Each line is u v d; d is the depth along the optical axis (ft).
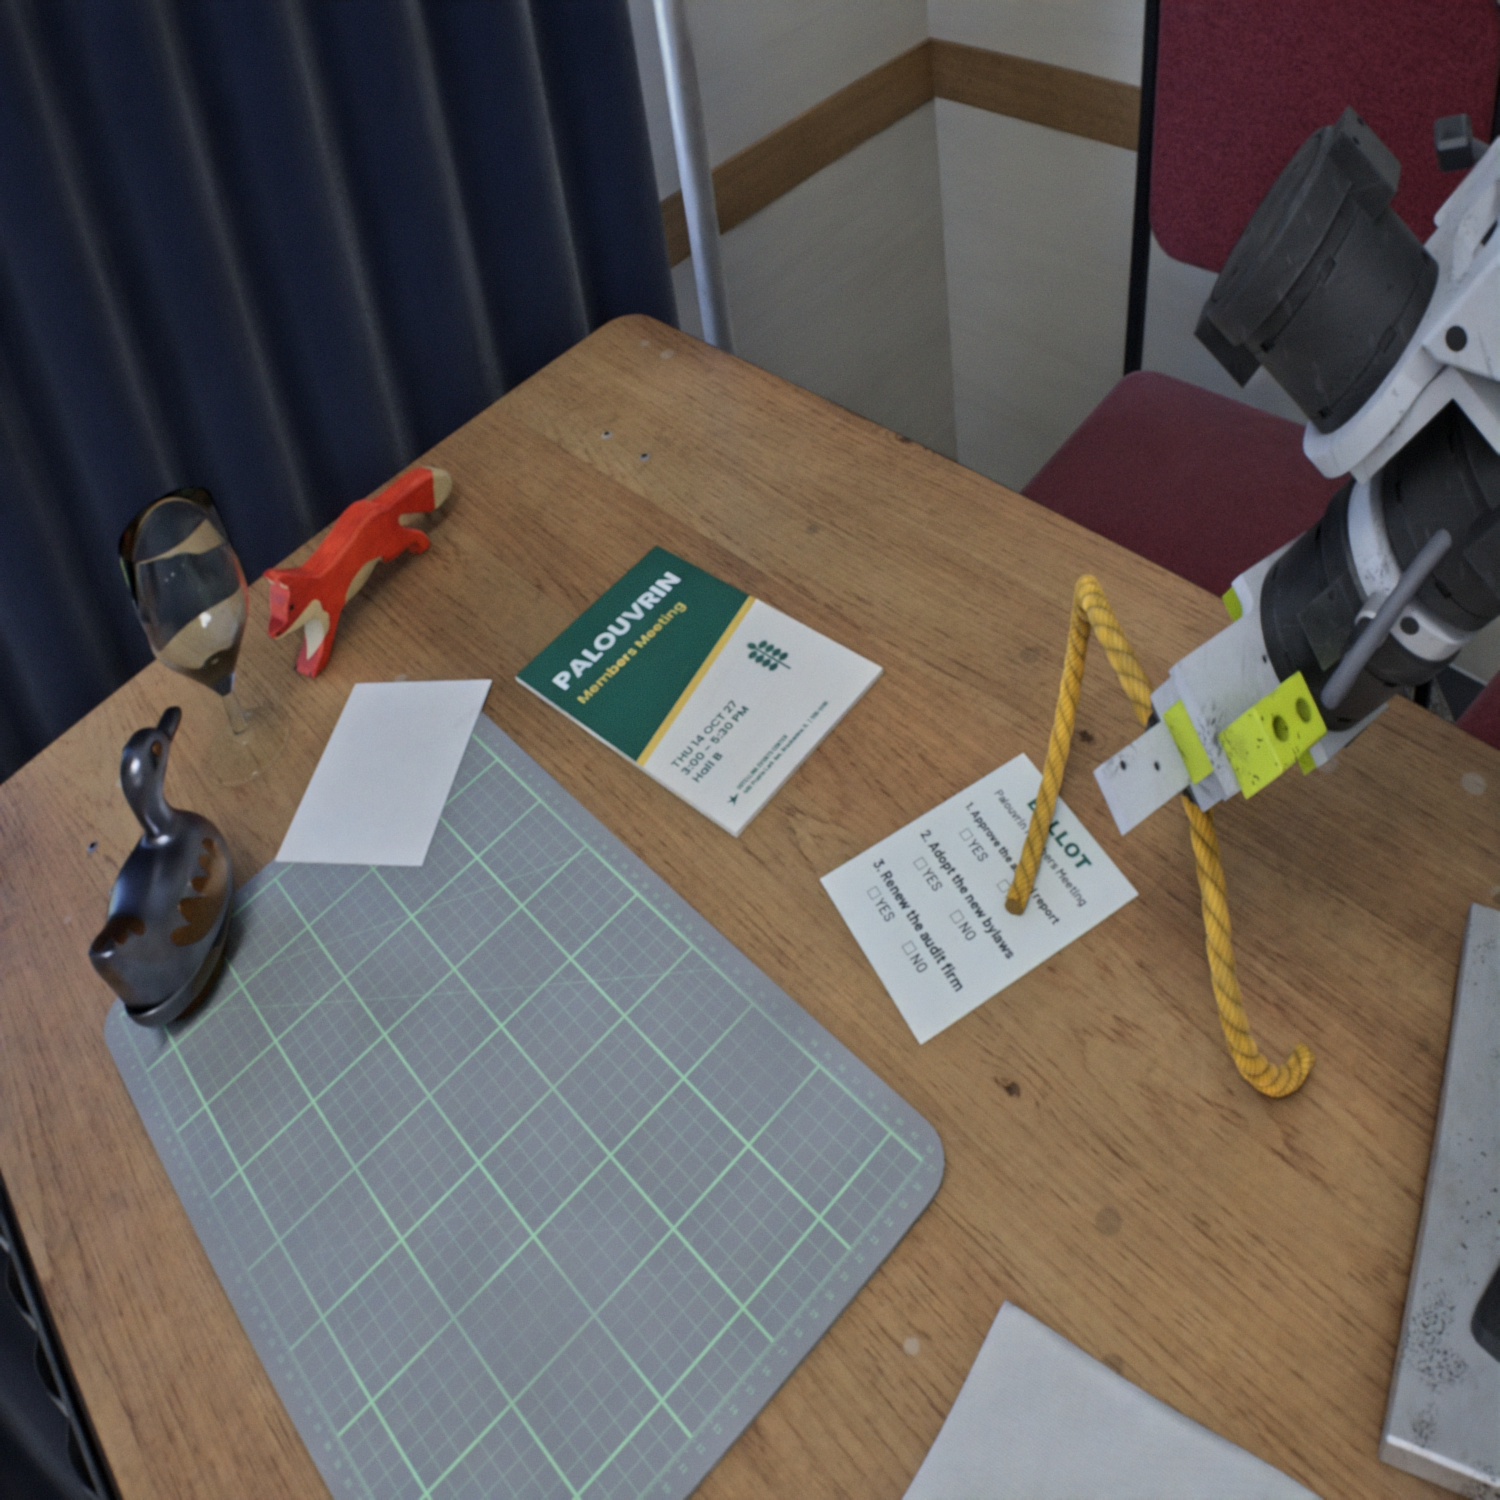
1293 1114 1.912
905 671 2.725
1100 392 7.207
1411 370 1.163
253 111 3.872
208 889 2.409
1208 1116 1.943
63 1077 2.402
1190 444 4.623
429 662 3.043
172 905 2.332
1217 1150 1.902
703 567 3.084
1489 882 2.100
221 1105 2.284
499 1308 1.942
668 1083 2.161
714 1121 2.098
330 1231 2.077
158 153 3.662
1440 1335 1.586
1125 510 4.437
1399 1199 1.782
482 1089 2.217
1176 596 2.724
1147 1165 1.912
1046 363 7.435
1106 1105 1.993
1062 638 2.703
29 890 2.783
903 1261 1.892
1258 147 4.472
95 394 3.749
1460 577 1.256
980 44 6.782
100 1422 1.909
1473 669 5.982
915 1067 2.107
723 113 6.210
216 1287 2.048
